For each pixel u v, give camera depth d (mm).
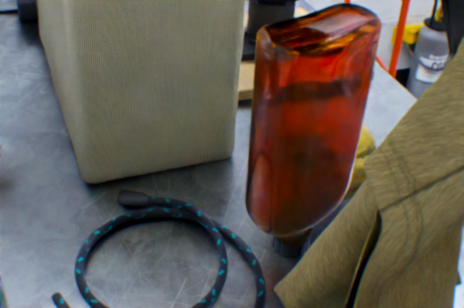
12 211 551
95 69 520
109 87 535
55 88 698
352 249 389
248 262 502
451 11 293
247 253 506
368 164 329
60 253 510
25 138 647
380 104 723
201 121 588
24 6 872
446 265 375
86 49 506
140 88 550
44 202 563
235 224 546
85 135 551
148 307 465
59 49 638
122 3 497
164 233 534
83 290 467
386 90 751
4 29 872
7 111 690
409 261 335
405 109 715
